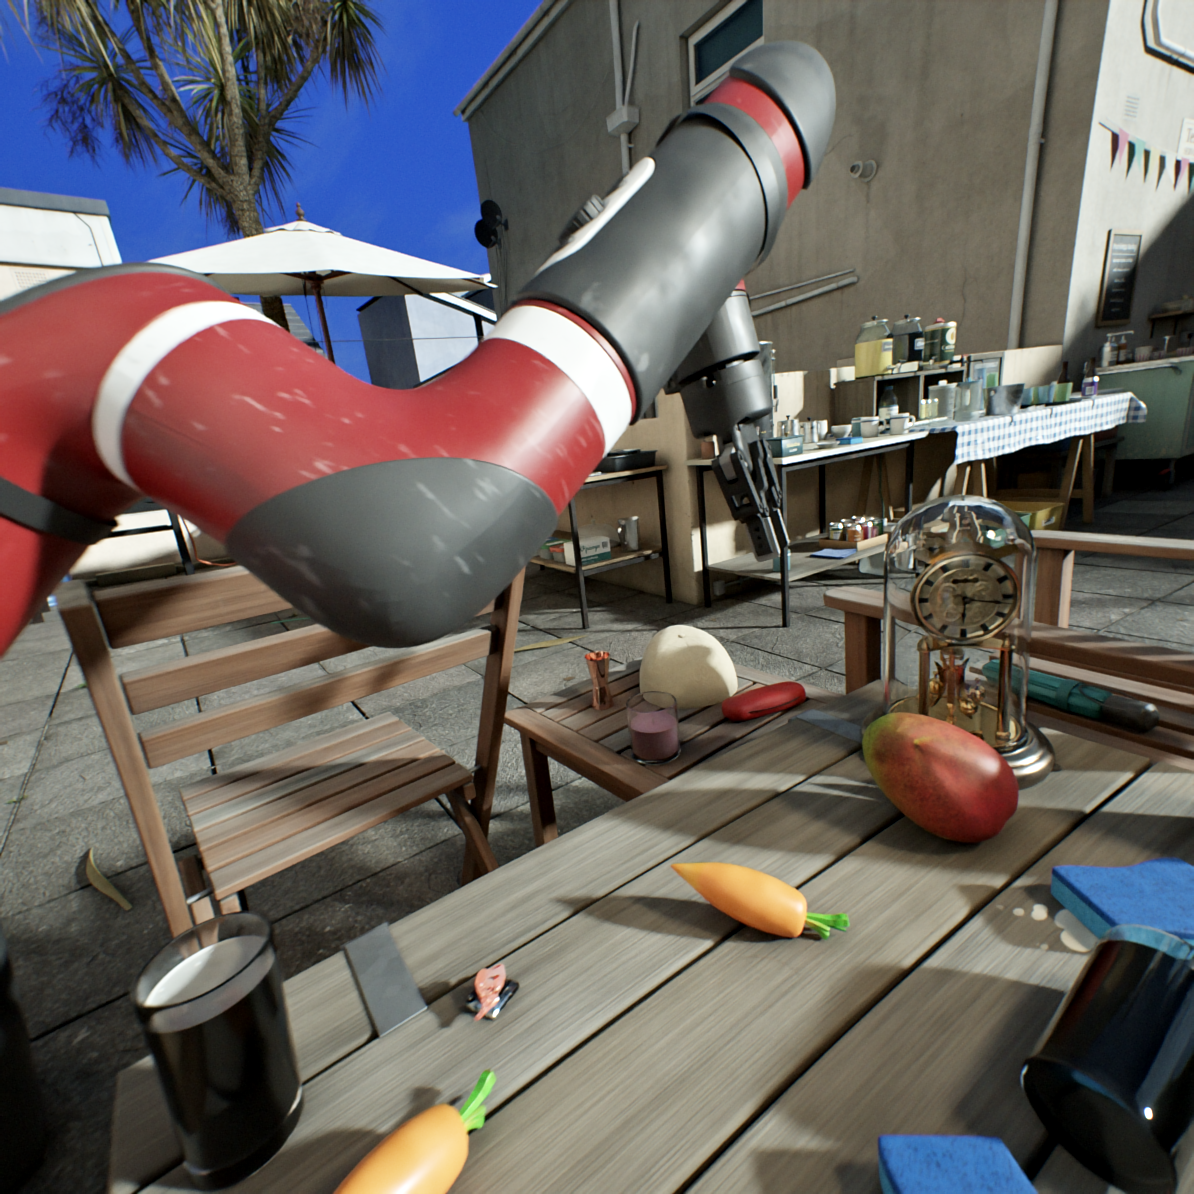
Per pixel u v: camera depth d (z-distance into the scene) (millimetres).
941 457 4364
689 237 354
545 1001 507
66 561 329
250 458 274
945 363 3720
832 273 6299
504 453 297
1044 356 4862
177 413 276
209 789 1055
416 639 301
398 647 308
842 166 6021
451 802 1119
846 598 1079
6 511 289
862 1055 447
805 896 583
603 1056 462
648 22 7512
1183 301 5532
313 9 6334
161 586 572
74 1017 1268
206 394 276
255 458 273
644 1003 497
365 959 565
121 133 6446
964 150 5234
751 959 525
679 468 3199
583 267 334
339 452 275
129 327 280
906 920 550
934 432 3129
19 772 2298
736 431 565
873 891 582
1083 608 2747
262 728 721
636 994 505
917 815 617
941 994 485
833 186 6124
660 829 691
